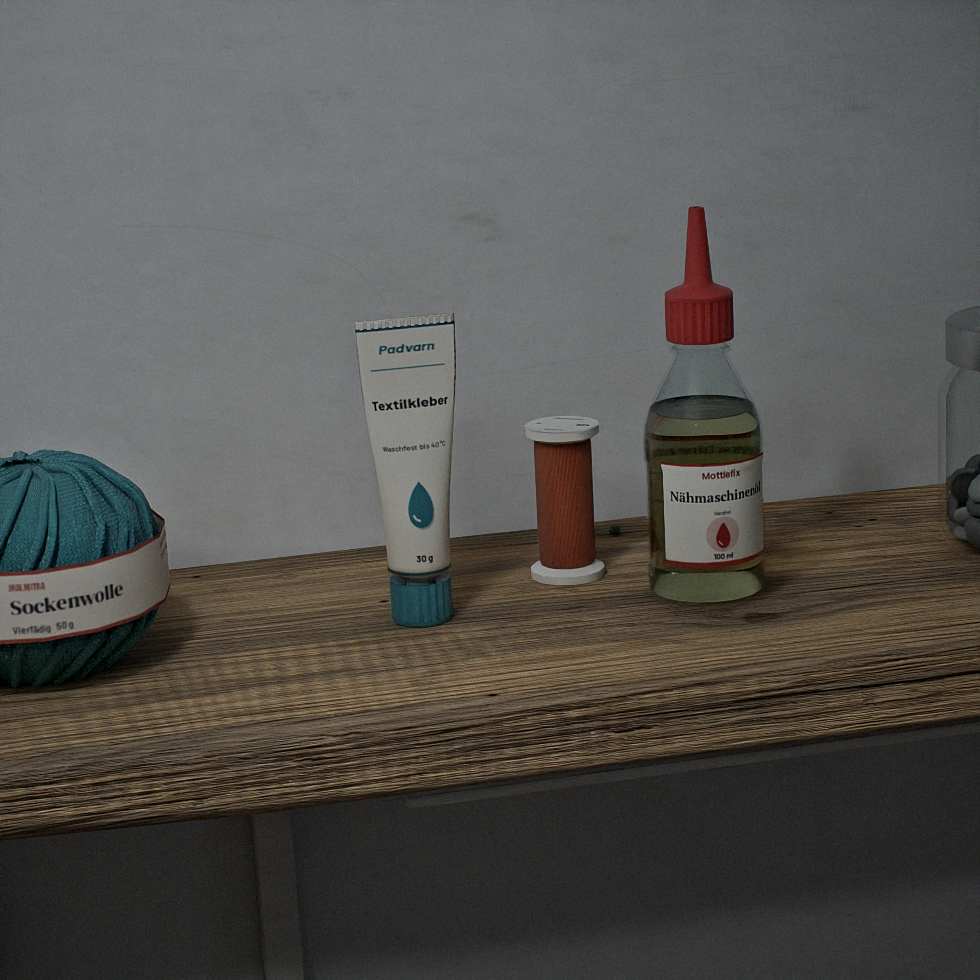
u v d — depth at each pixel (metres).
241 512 0.925
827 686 0.786
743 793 1.002
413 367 0.821
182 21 0.876
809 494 0.976
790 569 0.879
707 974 1.019
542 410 0.942
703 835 1.002
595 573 0.876
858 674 0.788
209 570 0.913
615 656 0.796
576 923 0.999
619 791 0.989
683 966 1.015
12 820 0.735
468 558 0.912
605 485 0.956
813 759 1.005
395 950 0.984
